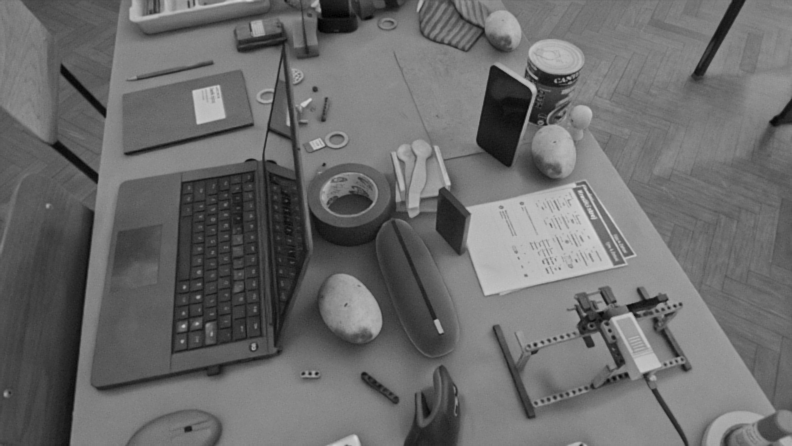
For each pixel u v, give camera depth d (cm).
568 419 58.4
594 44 219.9
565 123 87.3
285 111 60.6
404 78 94.0
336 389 60.3
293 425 57.9
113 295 65.8
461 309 66.6
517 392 60.3
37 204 66.5
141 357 60.9
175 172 80.2
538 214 75.5
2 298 56.7
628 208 76.6
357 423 58.1
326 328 64.9
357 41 100.7
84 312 65.9
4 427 52.0
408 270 64.4
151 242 70.7
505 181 79.5
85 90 118.6
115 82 93.1
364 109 89.0
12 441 52.4
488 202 77.1
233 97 89.3
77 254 71.2
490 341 64.0
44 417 57.3
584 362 62.5
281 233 59.6
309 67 95.8
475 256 71.1
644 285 68.8
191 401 59.3
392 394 59.3
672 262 71.0
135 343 62.0
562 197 77.4
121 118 87.4
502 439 57.1
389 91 91.9
